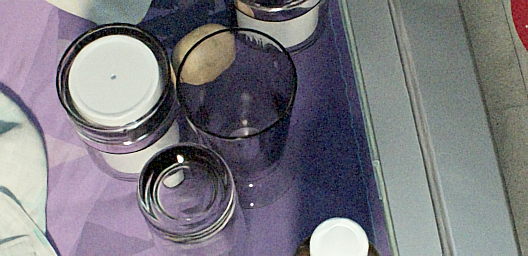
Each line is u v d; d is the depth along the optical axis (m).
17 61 0.811
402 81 0.801
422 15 0.795
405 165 0.780
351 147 0.786
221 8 0.823
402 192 0.773
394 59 0.806
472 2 1.744
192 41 0.762
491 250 0.738
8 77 0.806
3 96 0.788
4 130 0.783
